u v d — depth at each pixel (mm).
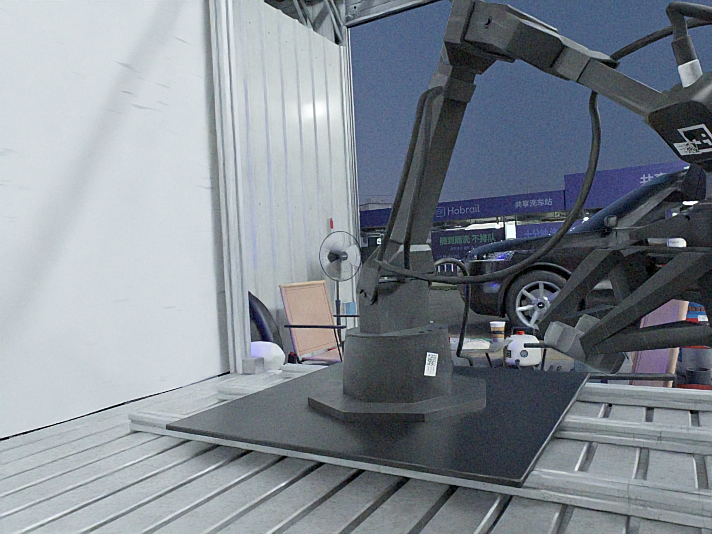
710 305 296
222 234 984
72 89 757
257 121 4165
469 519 396
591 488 400
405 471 477
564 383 674
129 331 821
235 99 987
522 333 4375
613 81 436
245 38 4057
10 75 684
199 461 544
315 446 493
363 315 632
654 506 383
